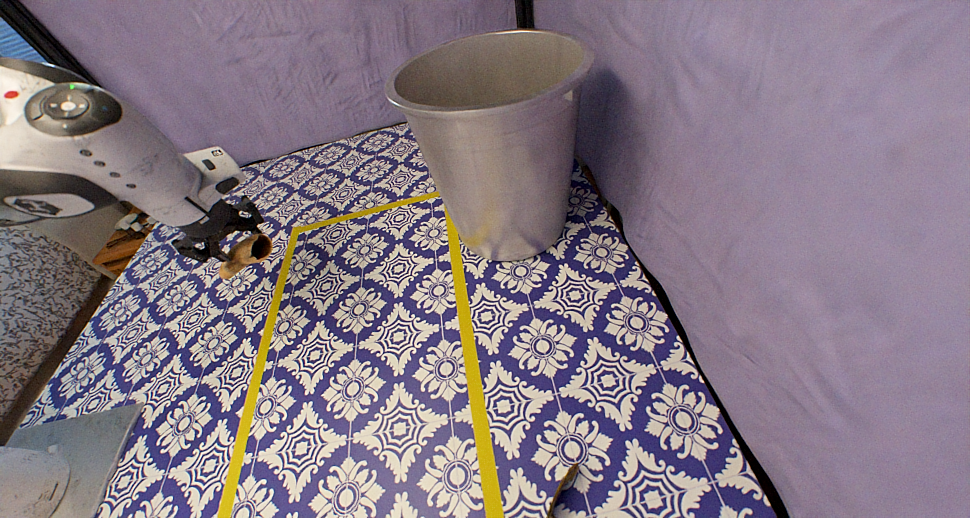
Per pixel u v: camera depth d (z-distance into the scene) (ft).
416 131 1.589
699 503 1.289
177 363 2.088
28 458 1.586
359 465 1.566
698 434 1.447
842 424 0.914
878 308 0.748
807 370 0.994
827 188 0.821
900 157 0.645
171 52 2.777
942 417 0.666
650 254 1.942
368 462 1.570
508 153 1.502
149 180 1.161
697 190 1.392
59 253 3.865
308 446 1.652
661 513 1.290
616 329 1.827
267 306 2.288
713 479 1.332
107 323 2.423
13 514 1.437
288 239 2.717
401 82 1.696
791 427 1.113
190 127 3.277
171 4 2.516
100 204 1.134
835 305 0.862
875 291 0.749
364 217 2.741
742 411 1.369
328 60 3.111
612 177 2.272
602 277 2.050
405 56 3.192
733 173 1.160
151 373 2.066
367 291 2.243
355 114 3.565
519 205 1.778
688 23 1.154
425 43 3.181
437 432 1.620
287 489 1.533
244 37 2.821
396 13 2.910
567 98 1.416
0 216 3.571
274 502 1.503
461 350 1.881
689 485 1.333
